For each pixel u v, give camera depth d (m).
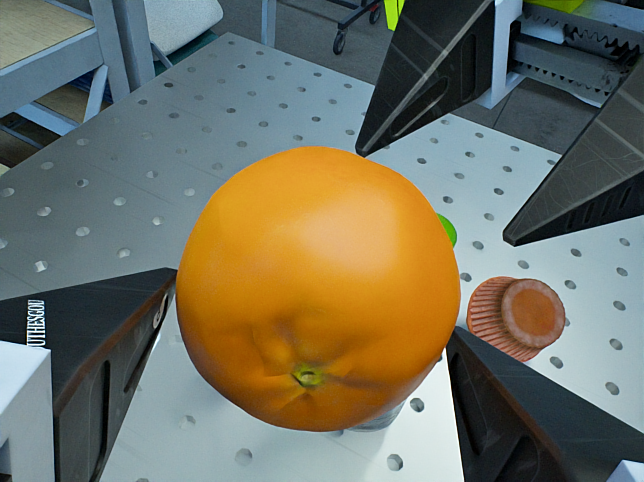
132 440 0.350
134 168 0.538
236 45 0.746
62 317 0.076
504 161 0.629
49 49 0.631
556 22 0.153
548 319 0.384
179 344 0.417
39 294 0.083
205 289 0.091
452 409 0.395
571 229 0.115
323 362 0.089
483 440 0.092
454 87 0.152
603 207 0.112
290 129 0.620
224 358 0.092
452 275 0.097
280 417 0.098
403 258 0.086
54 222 0.474
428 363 0.095
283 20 2.627
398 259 0.086
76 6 0.900
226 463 0.347
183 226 0.490
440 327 0.093
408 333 0.088
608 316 0.478
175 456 0.346
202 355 0.096
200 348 0.095
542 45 0.157
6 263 0.436
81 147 0.551
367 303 0.084
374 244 0.086
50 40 0.645
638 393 0.425
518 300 0.385
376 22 2.748
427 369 0.099
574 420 0.082
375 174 0.095
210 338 0.092
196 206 0.511
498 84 0.170
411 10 0.151
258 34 2.488
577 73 0.152
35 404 0.050
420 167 0.600
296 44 2.465
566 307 0.480
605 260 0.530
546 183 0.113
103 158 0.543
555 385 0.096
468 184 0.589
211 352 0.093
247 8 2.673
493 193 0.583
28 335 0.068
